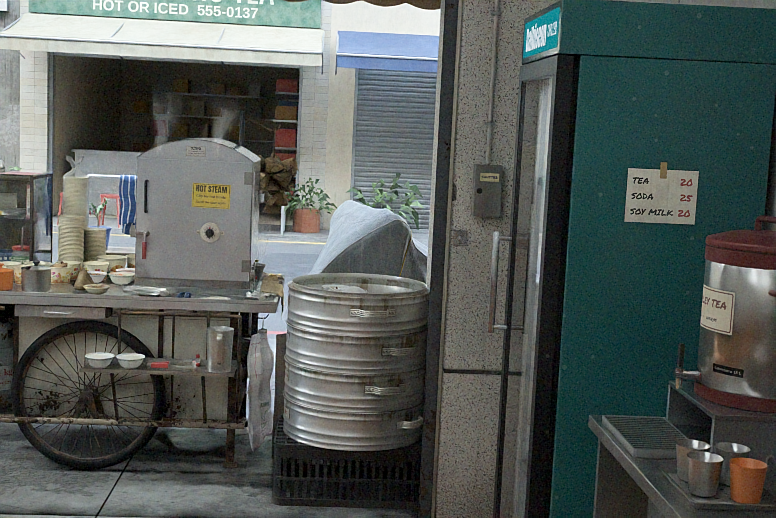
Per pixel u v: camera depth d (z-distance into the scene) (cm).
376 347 443.2
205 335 491.5
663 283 311.8
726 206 310.1
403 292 447.1
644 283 311.5
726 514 217.8
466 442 422.0
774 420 250.9
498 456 372.9
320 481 487.2
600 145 306.0
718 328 258.8
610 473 290.8
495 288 364.9
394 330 445.1
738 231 263.4
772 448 251.7
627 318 312.5
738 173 309.1
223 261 497.0
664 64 304.2
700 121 306.7
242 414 571.6
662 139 306.7
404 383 452.2
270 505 454.1
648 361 314.3
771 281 250.3
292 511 448.3
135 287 488.5
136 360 464.7
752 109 307.1
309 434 451.9
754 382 253.7
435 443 430.3
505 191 410.9
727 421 250.4
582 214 308.1
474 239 412.5
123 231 728.0
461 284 414.3
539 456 316.0
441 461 422.4
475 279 414.4
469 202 410.7
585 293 310.9
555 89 303.5
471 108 406.5
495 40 402.0
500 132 408.1
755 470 220.9
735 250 254.3
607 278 310.7
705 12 303.1
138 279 497.5
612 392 314.9
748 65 305.5
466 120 406.9
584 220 308.4
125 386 492.4
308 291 448.4
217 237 493.8
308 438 452.1
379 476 455.7
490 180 404.6
